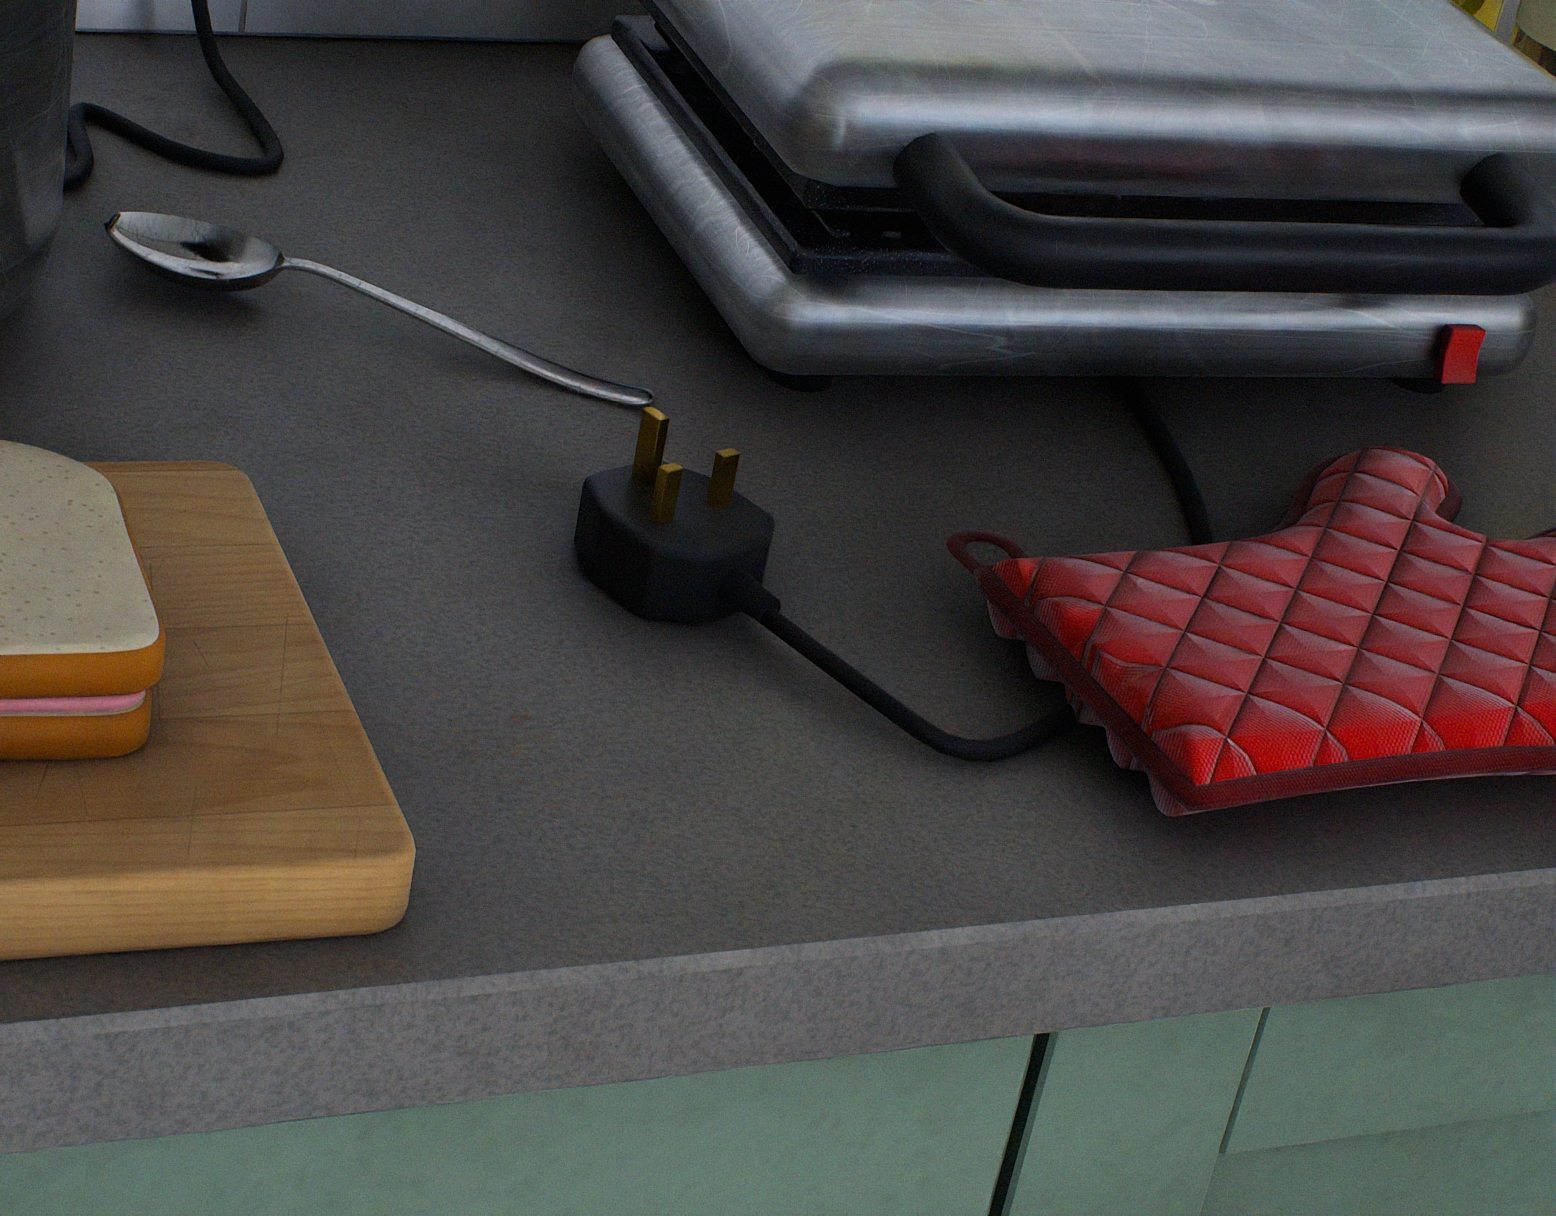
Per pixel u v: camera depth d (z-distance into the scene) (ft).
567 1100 2.732
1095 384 3.712
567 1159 2.768
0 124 3.118
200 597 2.825
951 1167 2.958
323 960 2.531
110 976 2.467
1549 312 4.146
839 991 2.694
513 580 3.093
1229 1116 3.078
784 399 3.536
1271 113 3.510
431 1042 2.552
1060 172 3.454
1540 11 4.203
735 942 2.648
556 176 3.959
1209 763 2.875
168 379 3.323
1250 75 3.525
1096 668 2.992
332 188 3.810
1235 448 3.630
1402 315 3.710
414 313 3.467
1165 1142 3.054
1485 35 3.784
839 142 3.344
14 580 2.612
